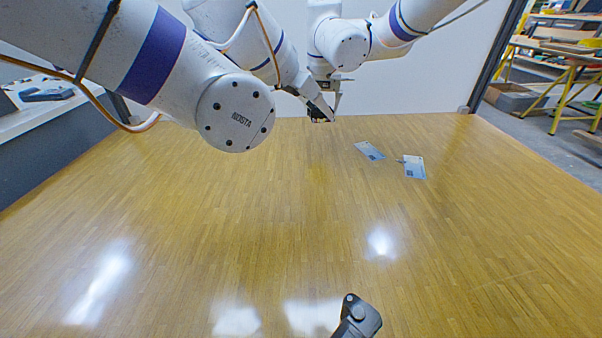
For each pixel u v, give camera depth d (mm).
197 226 661
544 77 4118
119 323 466
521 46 2804
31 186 894
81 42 177
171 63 214
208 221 675
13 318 481
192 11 332
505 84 3345
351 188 775
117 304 496
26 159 882
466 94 1196
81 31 173
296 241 611
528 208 683
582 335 431
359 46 541
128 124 1238
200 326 458
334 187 781
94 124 1181
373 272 537
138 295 510
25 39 169
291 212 695
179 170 885
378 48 590
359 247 591
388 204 710
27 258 594
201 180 832
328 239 613
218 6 326
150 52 201
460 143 988
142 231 653
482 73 1120
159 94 224
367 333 367
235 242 614
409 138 1035
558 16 3928
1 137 794
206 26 347
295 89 488
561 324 445
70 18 167
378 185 783
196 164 915
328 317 464
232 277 536
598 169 1996
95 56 186
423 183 785
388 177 816
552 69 4521
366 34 566
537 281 511
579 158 2132
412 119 1193
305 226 650
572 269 531
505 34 999
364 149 969
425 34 517
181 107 241
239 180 826
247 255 581
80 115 1107
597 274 521
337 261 561
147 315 477
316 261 563
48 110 952
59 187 822
